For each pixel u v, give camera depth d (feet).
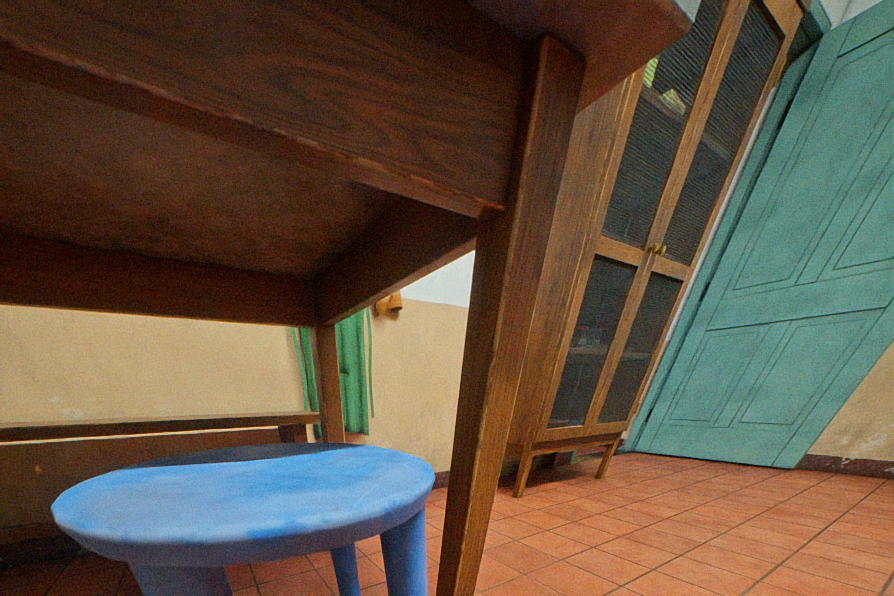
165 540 0.447
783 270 6.035
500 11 0.666
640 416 8.706
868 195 5.153
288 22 0.554
